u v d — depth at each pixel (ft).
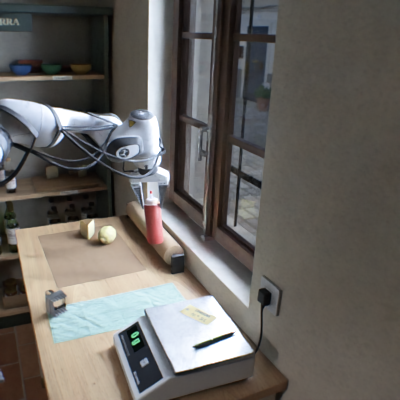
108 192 8.268
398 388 2.589
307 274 3.314
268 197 3.657
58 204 8.956
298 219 3.332
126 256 5.664
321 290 3.185
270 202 3.640
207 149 5.242
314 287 3.255
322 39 2.842
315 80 2.960
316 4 2.841
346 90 2.715
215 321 3.895
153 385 3.290
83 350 3.914
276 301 3.661
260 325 3.872
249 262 4.667
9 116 3.264
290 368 3.658
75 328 4.201
